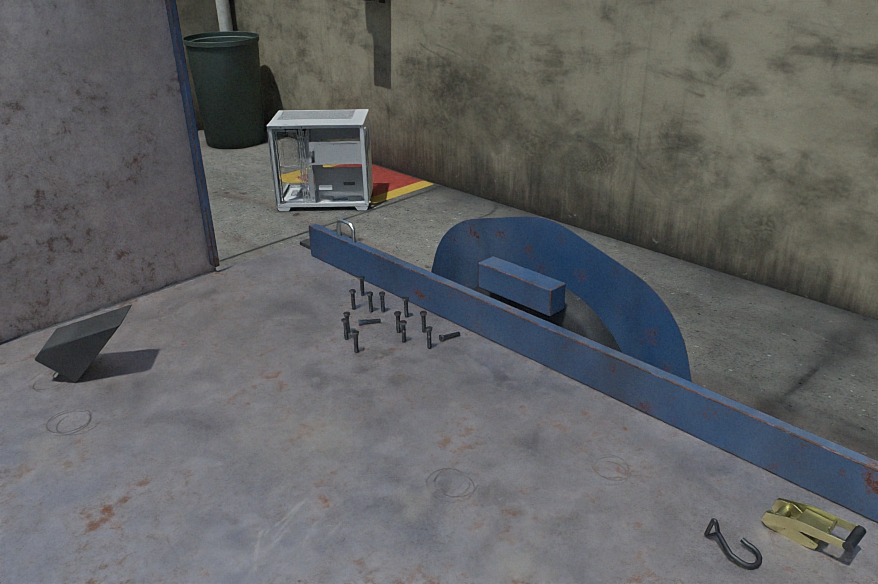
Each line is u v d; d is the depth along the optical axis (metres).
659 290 2.773
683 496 1.236
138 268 1.893
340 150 3.449
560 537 1.160
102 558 1.143
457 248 1.869
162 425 1.431
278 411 1.463
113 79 1.716
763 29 2.510
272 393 1.517
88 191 1.752
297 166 3.514
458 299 1.718
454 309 1.739
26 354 1.671
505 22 3.247
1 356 1.666
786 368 2.300
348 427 1.413
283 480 1.287
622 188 3.094
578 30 3.005
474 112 3.541
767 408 2.122
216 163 4.263
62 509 1.238
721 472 1.286
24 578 1.114
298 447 1.364
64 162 1.697
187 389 1.536
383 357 1.630
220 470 1.313
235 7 4.682
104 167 1.760
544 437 1.376
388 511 1.216
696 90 2.738
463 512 1.211
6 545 1.172
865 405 2.128
